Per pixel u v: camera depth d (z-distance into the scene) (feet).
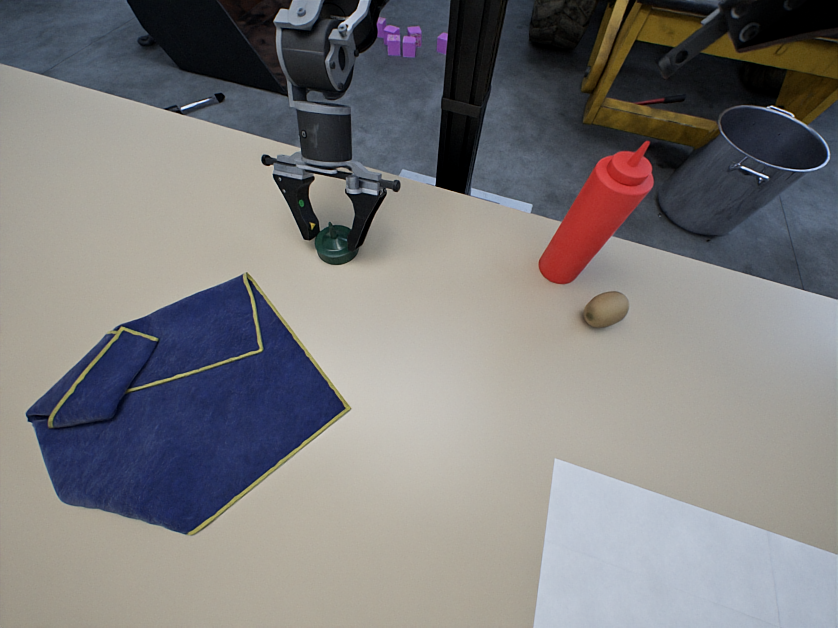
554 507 1.030
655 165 5.366
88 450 1.039
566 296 1.394
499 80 6.355
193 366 1.178
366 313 1.320
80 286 1.327
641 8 3.892
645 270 1.474
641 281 1.445
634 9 4.151
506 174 5.130
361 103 5.841
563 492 1.050
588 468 1.087
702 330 1.343
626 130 5.136
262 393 1.151
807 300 1.432
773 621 0.921
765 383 1.248
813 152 3.910
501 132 5.612
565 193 4.985
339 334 1.274
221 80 6.002
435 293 1.376
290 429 1.099
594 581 0.948
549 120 5.821
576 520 1.016
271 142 1.776
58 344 1.212
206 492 1.002
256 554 0.947
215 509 0.985
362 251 1.462
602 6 8.054
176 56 5.867
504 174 5.128
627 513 1.030
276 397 1.147
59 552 0.932
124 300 1.306
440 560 0.957
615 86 6.414
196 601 0.895
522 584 0.939
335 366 1.214
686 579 0.958
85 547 0.940
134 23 6.822
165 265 1.389
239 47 5.344
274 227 1.506
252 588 0.912
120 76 5.939
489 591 0.929
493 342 1.283
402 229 1.530
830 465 1.120
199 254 1.421
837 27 0.419
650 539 1.000
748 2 0.476
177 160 1.684
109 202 1.537
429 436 1.114
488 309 1.350
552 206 4.848
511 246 1.508
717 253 4.552
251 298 1.312
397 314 1.324
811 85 4.339
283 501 1.010
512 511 1.021
